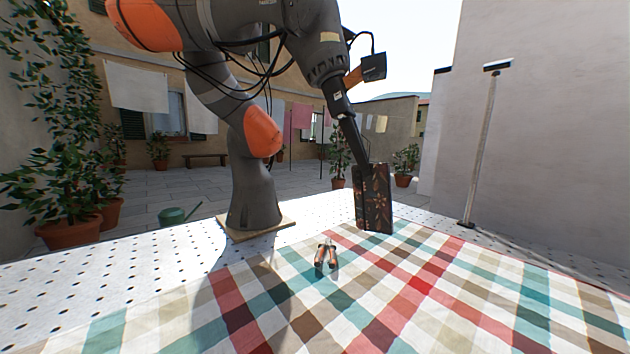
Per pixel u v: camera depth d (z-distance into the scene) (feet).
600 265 2.116
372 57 1.136
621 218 2.277
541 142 2.682
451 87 3.398
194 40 1.423
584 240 2.491
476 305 1.526
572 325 1.389
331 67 1.190
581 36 2.360
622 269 2.062
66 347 1.123
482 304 1.538
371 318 1.380
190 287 1.589
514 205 2.946
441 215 3.360
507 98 2.890
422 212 3.464
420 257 2.123
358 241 2.400
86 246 2.086
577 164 2.474
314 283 1.687
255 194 2.489
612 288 1.776
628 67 2.153
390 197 1.296
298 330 1.274
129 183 14.988
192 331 1.241
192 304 1.434
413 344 1.216
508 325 1.369
